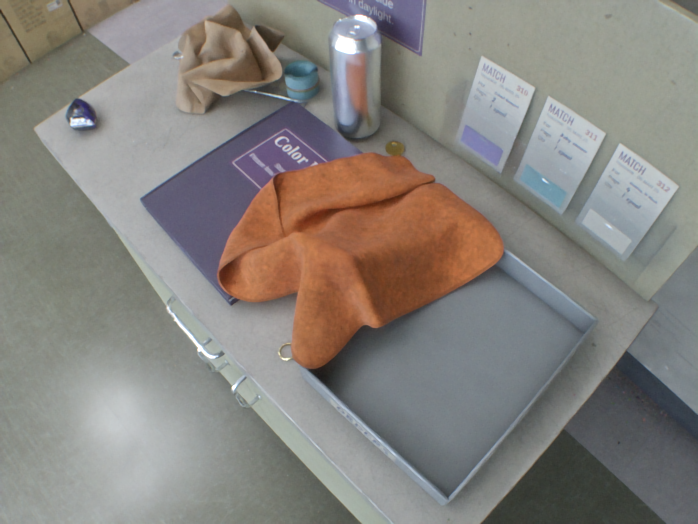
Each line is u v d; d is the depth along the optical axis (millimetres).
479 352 582
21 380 1538
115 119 758
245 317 608
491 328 594
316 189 656
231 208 650
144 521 1363
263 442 1456
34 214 1820
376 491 524
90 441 1457
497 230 655
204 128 740
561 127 528
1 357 1573
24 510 1367
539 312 601
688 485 1373
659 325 1274
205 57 743
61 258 1729
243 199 655
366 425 510
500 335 590
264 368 581
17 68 2207
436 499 508
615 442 1436
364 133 706
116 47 2248
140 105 769
